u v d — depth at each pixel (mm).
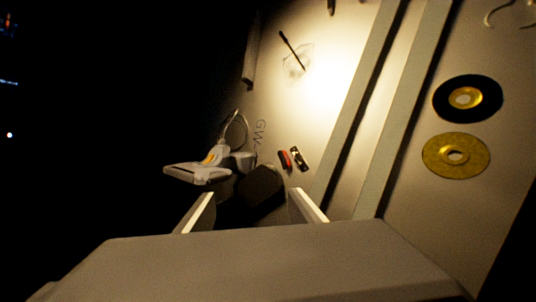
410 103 353
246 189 525
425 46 347
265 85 593
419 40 352
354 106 407
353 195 431
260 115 595
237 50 672
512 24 315
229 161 502
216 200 679
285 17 568
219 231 51
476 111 327
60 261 2256
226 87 691
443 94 352
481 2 337
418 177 369
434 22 342
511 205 303
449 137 347
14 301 2640
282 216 528
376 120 416
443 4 337
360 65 406
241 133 635
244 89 641
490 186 316
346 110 416
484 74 329
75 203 2074
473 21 342
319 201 435
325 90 485
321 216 79
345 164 446
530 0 306
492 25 328
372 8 436
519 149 302
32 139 3750
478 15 338
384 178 368
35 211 2427
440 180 351
